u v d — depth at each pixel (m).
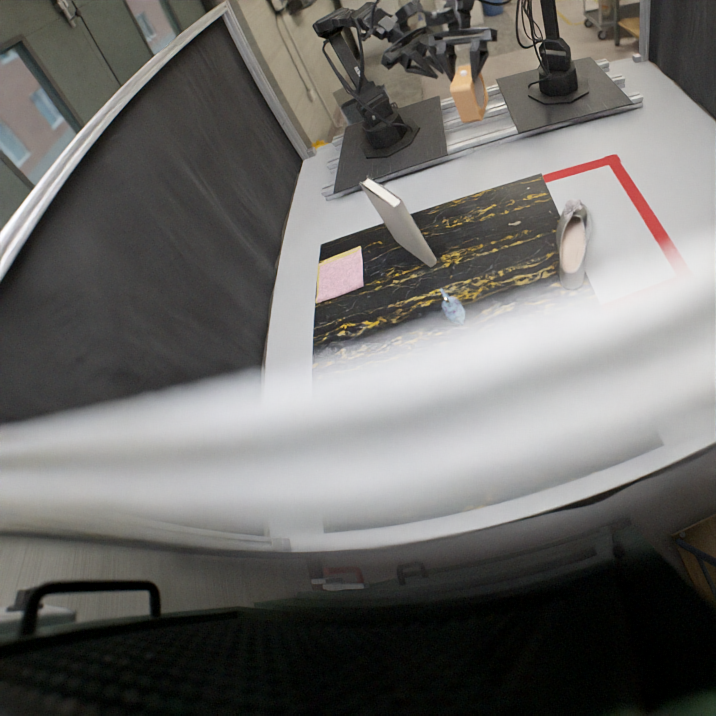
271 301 1.675
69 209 0.274
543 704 0.090
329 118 2.760
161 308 0.456
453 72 0.771
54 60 0.456
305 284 0.873
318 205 1.069
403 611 0.343
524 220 0.958
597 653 0.141
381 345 0.754
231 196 0.777
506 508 0.539
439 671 0.157
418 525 0.515
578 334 0.068
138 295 0.404
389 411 0.061
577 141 1.149
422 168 1.131
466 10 0.703
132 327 0.367
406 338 0.764
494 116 1.250
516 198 1.010
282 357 0.735
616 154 1.096
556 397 0.067
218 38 0.769
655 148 1.103
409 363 0.066
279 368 0.716
